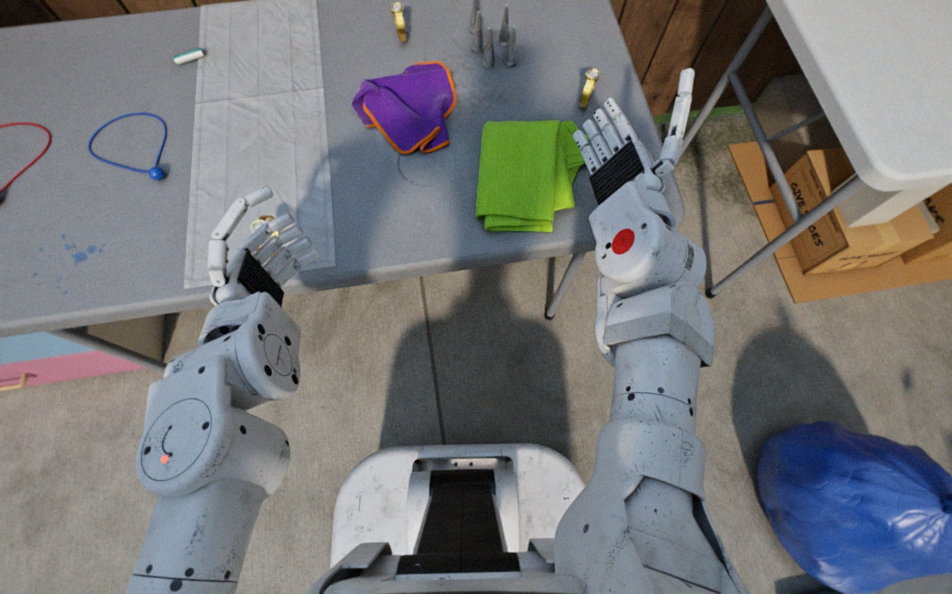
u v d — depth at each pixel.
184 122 0.815
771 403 1.388
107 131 0.808
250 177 0.776
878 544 0.981
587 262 1.543
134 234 0.740
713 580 0.368
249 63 0.861
